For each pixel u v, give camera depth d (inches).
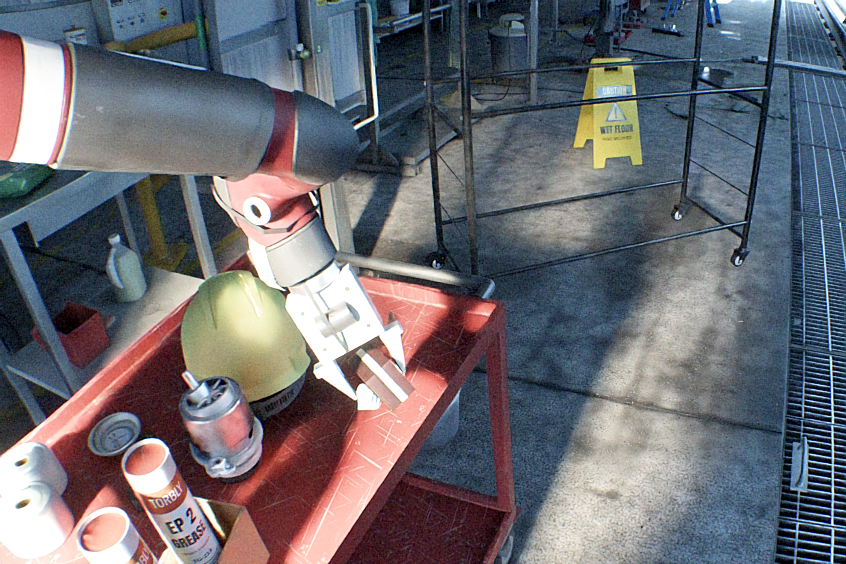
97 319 64.32
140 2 142.60
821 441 77.04
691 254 114.23
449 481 69.46
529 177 141.04
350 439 34.74
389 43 271.64
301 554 27.92
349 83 95.57
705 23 336.50
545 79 214.23
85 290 97.98
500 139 161.58
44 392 74.61
